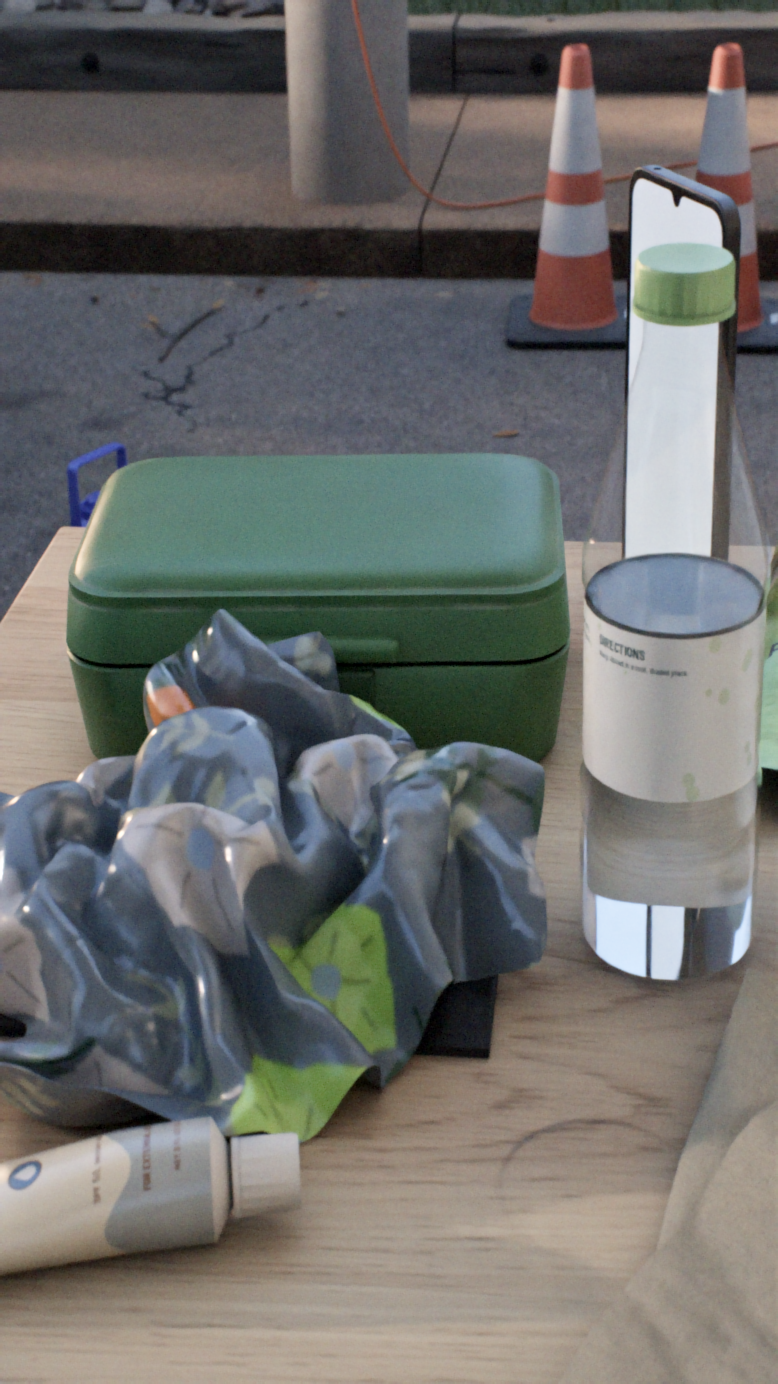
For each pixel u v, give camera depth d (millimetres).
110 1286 629
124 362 4280
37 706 940
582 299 4292
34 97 5767
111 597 853
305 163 4813
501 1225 646
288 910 713
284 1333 611
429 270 4695
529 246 4654
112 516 903
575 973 756
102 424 3986
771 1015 714
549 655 941
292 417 3993
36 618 1016
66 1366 603
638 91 5642
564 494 3642
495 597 846
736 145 4180
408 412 4000
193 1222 628
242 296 4628
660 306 682
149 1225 626
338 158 4768
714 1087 683
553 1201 655
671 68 5605
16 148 5303
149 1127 640
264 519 897
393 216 4724
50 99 5744
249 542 877
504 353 4267
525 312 4404
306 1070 686
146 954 694
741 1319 603
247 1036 694
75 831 732
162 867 694
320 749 760
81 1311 621
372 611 849
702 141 4212
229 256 4745
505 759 757
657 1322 596
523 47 5640
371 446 3857
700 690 707
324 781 753
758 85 5596
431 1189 661
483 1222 648
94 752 890
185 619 853
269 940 715
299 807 734
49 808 726
